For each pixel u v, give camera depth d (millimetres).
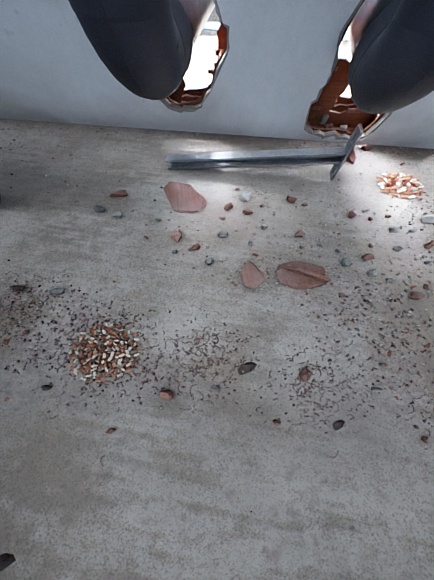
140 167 483
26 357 315
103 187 458
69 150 509
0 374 306
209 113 485
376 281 364
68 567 227
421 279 365
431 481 255
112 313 342
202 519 242
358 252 388
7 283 365
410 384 298
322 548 232
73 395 294
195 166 471
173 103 488
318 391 295
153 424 280
